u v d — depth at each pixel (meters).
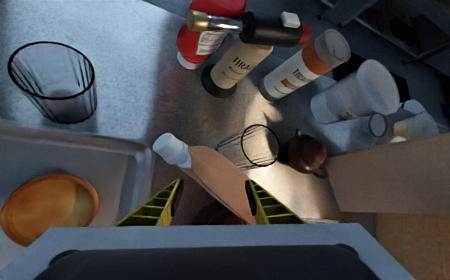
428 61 3.143
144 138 0.336
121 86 0.338
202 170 0.142
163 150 0.131
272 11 1.981
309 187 0.471
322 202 0.479
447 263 0.426
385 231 0.523
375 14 2.561
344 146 0.561
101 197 0.290
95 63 0.328
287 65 0.395
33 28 0.301
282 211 0.112
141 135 0.335
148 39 0.377
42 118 0.282
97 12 0.347
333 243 0.061
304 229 0.066
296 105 0.513
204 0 0.263
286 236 0.063
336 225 0.068
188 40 0.322
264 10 1.932
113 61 0.341
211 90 0.401
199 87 0.402
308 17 2.231
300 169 0.427
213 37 0.318
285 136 0.473
